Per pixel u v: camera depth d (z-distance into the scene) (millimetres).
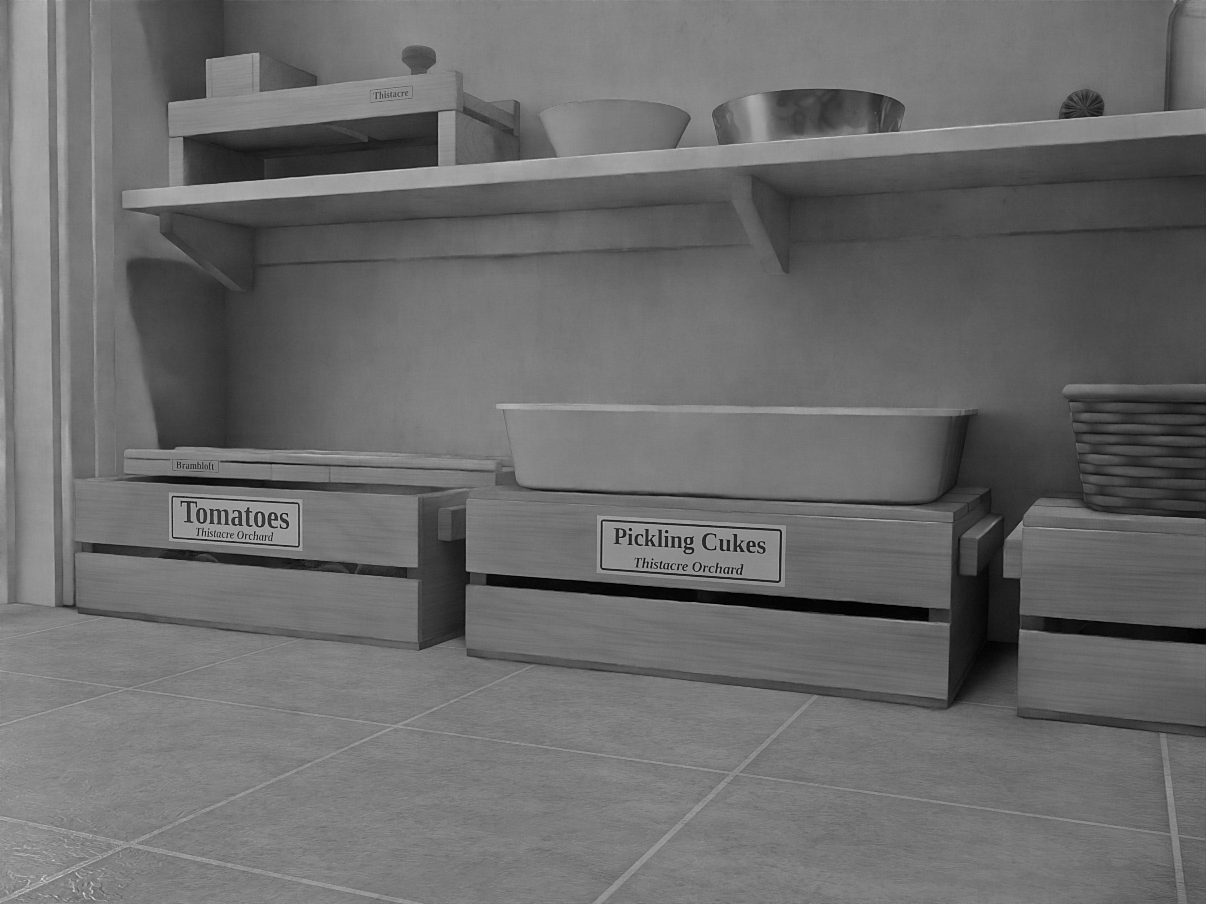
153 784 656
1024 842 585
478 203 1166
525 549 960
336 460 1137
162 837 578
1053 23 1035
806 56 1121
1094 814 626
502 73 1247
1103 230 1015
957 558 857
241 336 1397
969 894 522
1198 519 795
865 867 551
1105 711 794
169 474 1206
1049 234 1044
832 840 584
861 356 1113
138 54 1270
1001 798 649
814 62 1118
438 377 1294
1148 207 992
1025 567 810
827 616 865
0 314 1189
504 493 970
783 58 1130
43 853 556
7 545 1201
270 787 653
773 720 802
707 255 1168
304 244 1329
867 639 855
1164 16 1001
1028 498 1061
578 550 942
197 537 1093
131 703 827
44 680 889
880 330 1105
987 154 908
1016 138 885
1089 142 866
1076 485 1044
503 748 731
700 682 907
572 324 1228
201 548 1092
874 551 850
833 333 1123
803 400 1137
